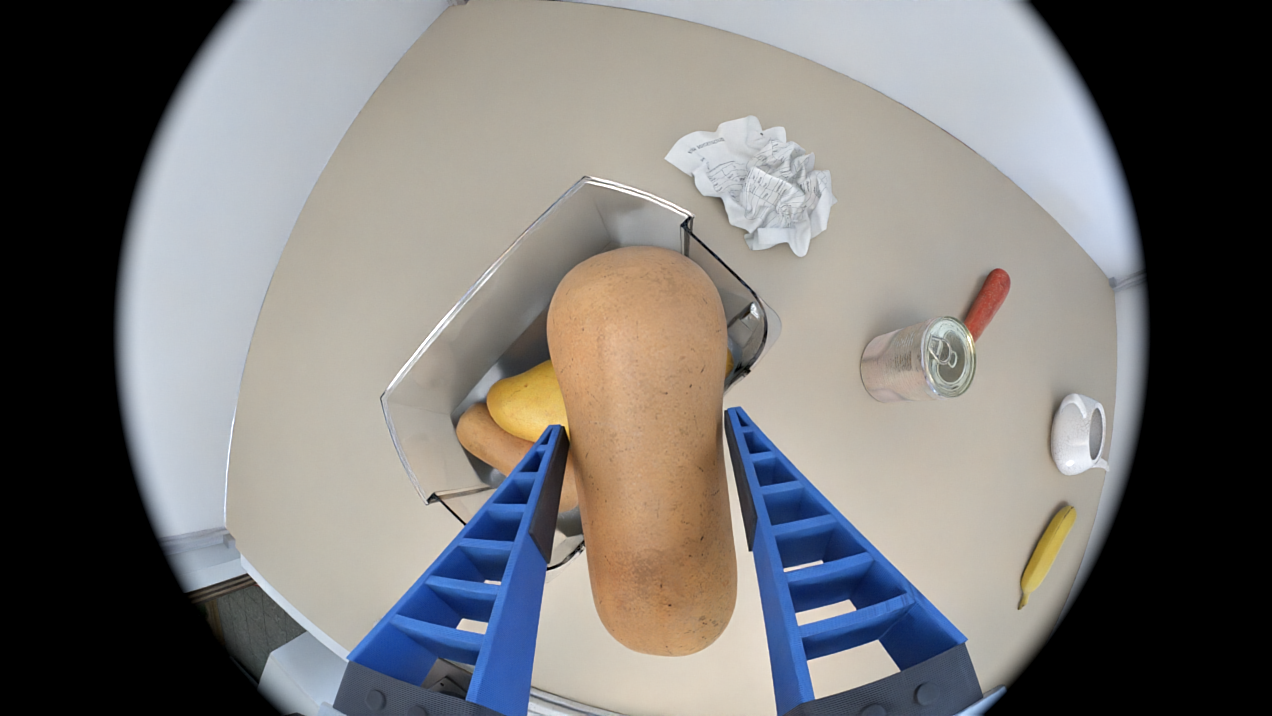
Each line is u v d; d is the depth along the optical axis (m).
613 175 0.411
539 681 0.313
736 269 0.390
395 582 0.334
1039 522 0.319
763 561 0.067
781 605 0.052
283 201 0.379
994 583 0.309
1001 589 0.305
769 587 0.061
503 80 0.443
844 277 0.388
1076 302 0.379
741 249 0.394
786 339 0.377
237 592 1.051
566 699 0.306
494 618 0.056
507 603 0.060
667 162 0.413
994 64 0.269
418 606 0.060
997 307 0.344
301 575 0.328
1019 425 0.350
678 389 0.100
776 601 0.055
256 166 0.309
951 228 0.399
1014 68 0.250
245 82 0.230
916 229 0.398
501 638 0.054
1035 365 0.363
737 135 0.387
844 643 0.051
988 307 0.345
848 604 0.323
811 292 0.385
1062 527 0.275
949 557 0.325
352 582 0.331
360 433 0.365
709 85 0.435
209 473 0.313
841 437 0.359
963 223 0.401
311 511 0.346
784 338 0.377
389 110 0.444
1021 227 0.402
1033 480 0.333
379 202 0.414
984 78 0.300
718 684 0.310
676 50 0.448
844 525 0.065
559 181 0.411
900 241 0.395
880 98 0.437
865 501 0.345
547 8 0.474
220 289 0.311
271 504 0.345
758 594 0.331
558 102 0.432
